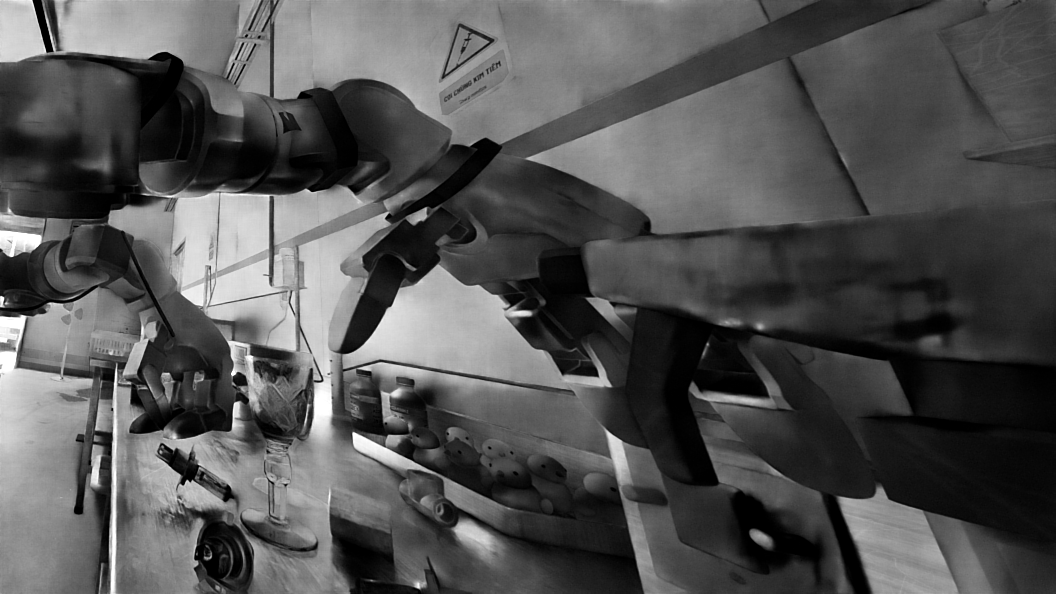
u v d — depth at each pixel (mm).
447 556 357
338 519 354
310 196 1686
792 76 465
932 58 383
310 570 305
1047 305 68
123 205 169
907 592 188
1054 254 68
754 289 95
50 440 2997
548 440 605
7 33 3261
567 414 648
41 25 2975
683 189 545
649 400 110
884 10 411
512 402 739
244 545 273
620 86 632
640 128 600
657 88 585
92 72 142
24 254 462
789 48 469
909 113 391
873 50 415
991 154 238
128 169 157
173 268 6214
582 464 557
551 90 739
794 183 454
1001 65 240
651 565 275
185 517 361
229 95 171
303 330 1598
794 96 461
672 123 565
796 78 462
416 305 1007
